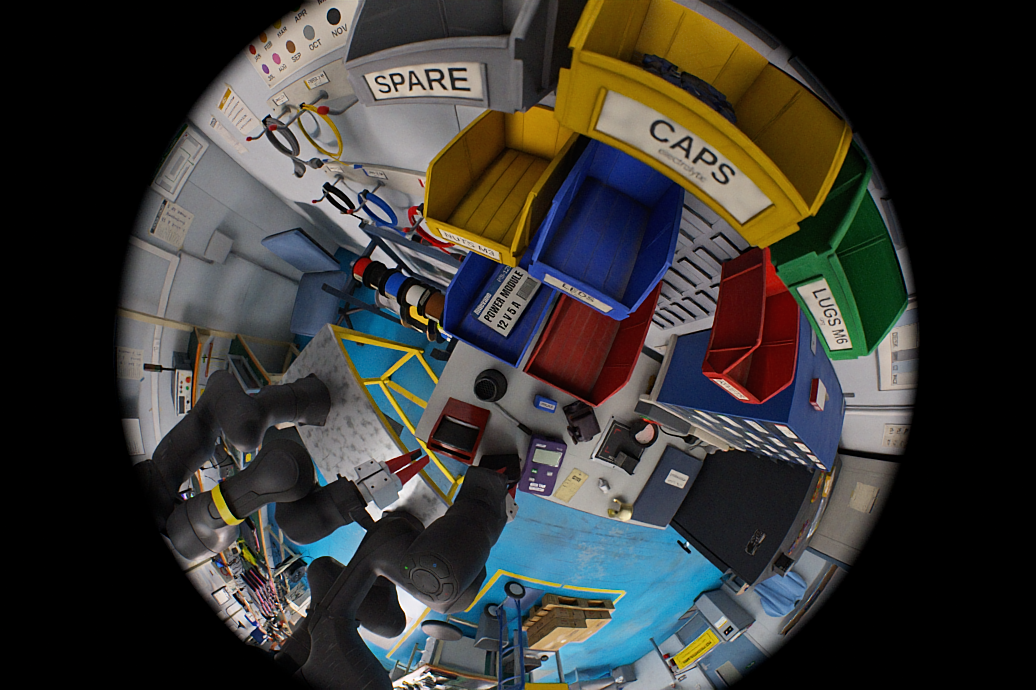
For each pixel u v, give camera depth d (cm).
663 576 131.4
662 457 61.1
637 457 58.8
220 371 24.8
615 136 5.4
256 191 61.5
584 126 5.6
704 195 5.4
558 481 61.1
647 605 125.0
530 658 88.8
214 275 56.2
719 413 27.5
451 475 133.3
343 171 38.0
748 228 5.2
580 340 44.4
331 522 23.8
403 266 103.7
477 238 18.0
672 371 45.5
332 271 113.8
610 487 59.0
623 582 132.0
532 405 63.6
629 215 21.7
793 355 13.6
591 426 54.9
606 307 19.2
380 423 58.4
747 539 27.4
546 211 21.4
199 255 39.2
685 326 43.4
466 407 61.8
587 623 102.2
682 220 21.2
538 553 137.6
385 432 58.0
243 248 72.6
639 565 134.7
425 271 115.3
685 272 29.1
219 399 21.0
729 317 18.6
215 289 60.1
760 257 14.9
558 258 21.1
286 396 41.5
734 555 27.5
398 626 19.4
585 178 21.8
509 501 35.7
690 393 36.5
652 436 56.7
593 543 139.0
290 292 131.5
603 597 129.5
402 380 151.6
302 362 59.5
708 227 18.8
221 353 76.1
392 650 100.4
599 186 22.0
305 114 18.0
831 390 14.7
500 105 5.8
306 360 59.6
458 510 25.5
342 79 11.4
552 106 15.4
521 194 21.8
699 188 5.4
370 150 30.4
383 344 99.8
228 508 9.0
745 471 42.9
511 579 133.4
